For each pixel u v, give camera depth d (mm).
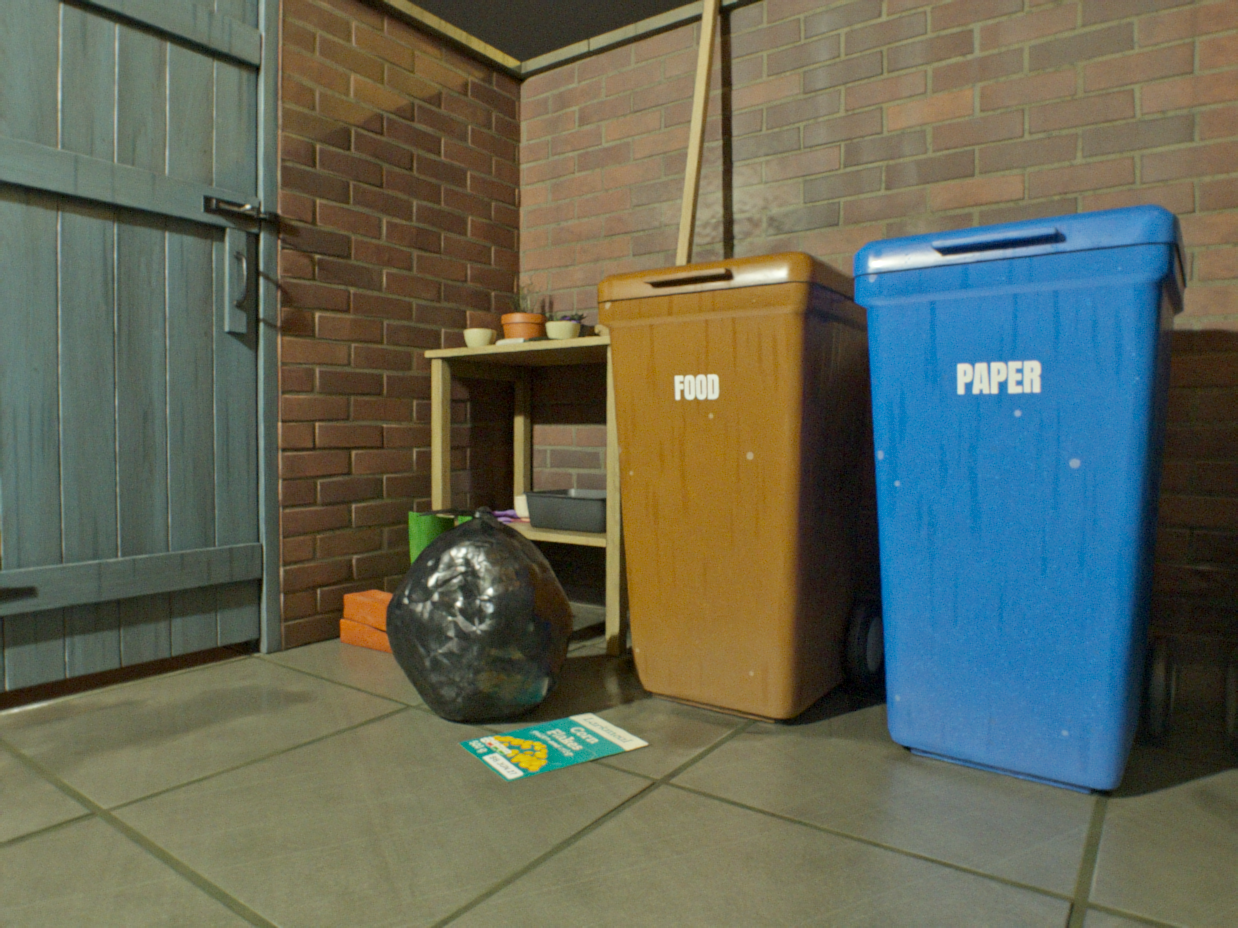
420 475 2448
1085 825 1156
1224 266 1637
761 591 1543
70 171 1652
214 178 1925
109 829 1129
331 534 2197
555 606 1574
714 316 1535
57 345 1661
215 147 1924
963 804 1230
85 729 1510
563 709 1666
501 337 2724
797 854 1084
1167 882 999
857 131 2085
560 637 1580
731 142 2300
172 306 1854
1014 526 1266
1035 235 1168
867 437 2094
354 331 2238
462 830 1147
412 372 2415
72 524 1692
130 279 1775
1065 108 1802
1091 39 1767
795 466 1489
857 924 924
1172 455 1704
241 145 1978
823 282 1471
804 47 2162
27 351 1614
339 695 1739
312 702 1691
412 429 2418
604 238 2575
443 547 1585
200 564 1906
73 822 1148
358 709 1651
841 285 1553
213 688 1773
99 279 1722
